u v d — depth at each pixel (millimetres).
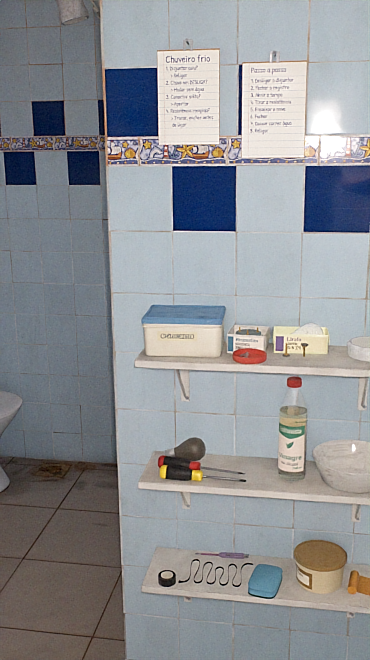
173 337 1644
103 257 3387
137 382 1850
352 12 1543
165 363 1630
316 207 1661
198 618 2004
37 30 3168
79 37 3145
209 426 1848
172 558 1909
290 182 1656
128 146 1697
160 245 1746
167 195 1712
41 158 3313
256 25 1582
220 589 1778
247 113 1626
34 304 3507
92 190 3312
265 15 1573
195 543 1943
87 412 3611
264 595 1737
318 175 1642
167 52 1622
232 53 1605
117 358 1842
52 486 3429
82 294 3452
